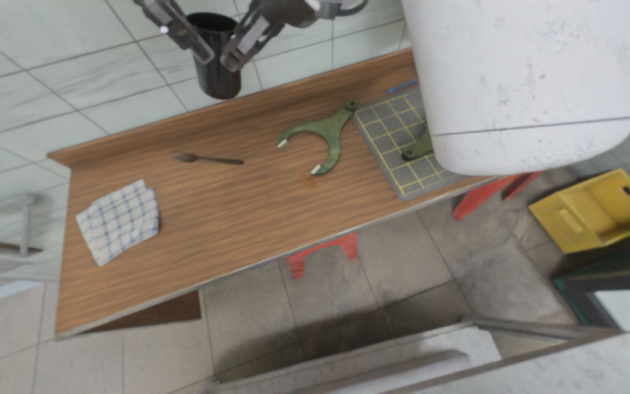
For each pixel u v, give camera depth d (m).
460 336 0.956
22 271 1.018
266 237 0.534
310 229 0.536
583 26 0.104
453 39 0.128
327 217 0.546
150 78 0.523
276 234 0.536
